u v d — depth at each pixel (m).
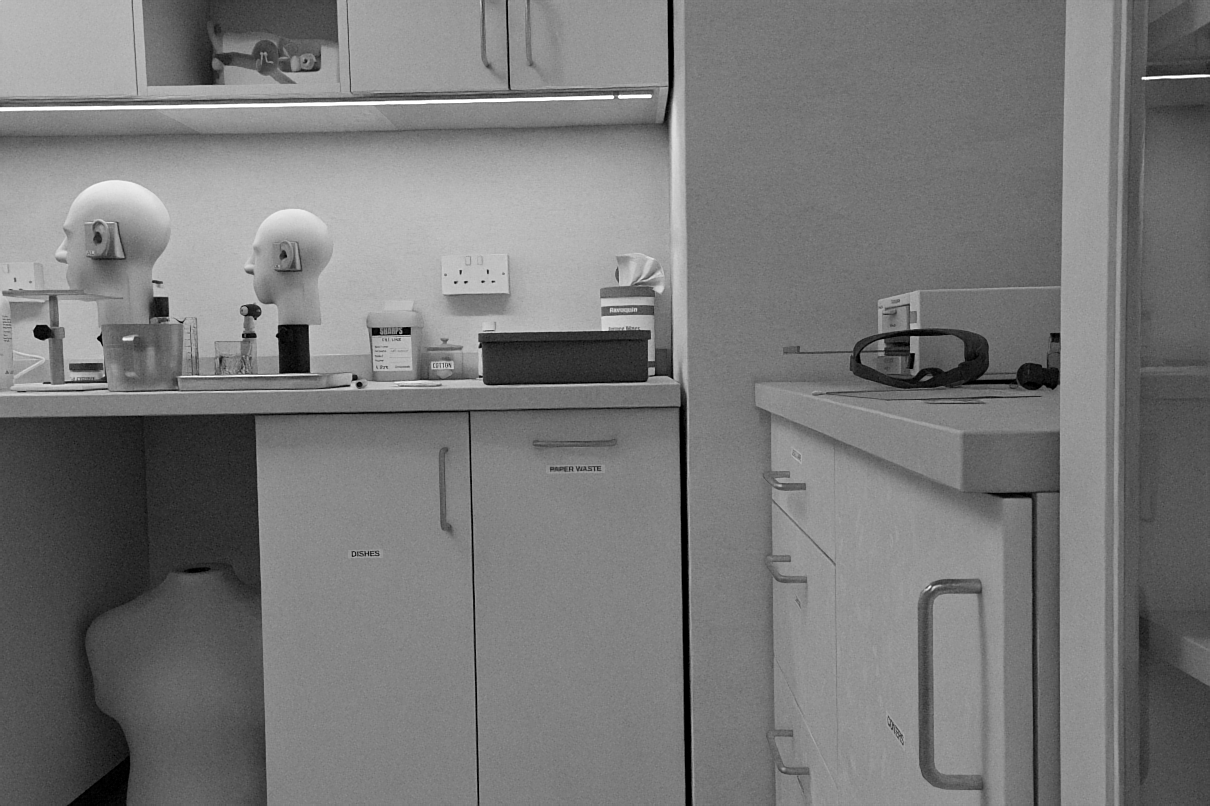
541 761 1.668
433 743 1.672
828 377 1.582
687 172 1.571
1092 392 0.533
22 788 1.798
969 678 0.662
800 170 1.566
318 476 1.653
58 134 2.192
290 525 1.659
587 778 1.667
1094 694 0.539
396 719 1.672
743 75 1.560
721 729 1.619
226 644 1.892
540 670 1.659
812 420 1.074
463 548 1.652
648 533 1.641
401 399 1.616
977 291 1.297
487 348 1.695
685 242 1.580
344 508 1.655
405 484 1.649
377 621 1.664
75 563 1.966
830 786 1.147
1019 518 0.597
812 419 1.074
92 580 2.026
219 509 2.248
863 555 0.956
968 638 0.662
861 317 1.575
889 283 1.571
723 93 1.563
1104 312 0.519
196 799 1.897
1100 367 0.524
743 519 1.599
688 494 1.608
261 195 2.206
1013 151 1.554
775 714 1.585
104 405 1.632
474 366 2.194
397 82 1.866
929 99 1.553
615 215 2.183
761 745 1.619
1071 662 0.566
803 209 1.569
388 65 1.864
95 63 1.882
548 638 1.656
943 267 1.567
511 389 1.610
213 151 2.204
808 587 1.261
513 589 1.653
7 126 2.116
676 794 1.663
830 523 1.113
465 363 2.194
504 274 2.165
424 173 2.192
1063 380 0.568
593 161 2.178
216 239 2.214
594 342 1.701
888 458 0.760
